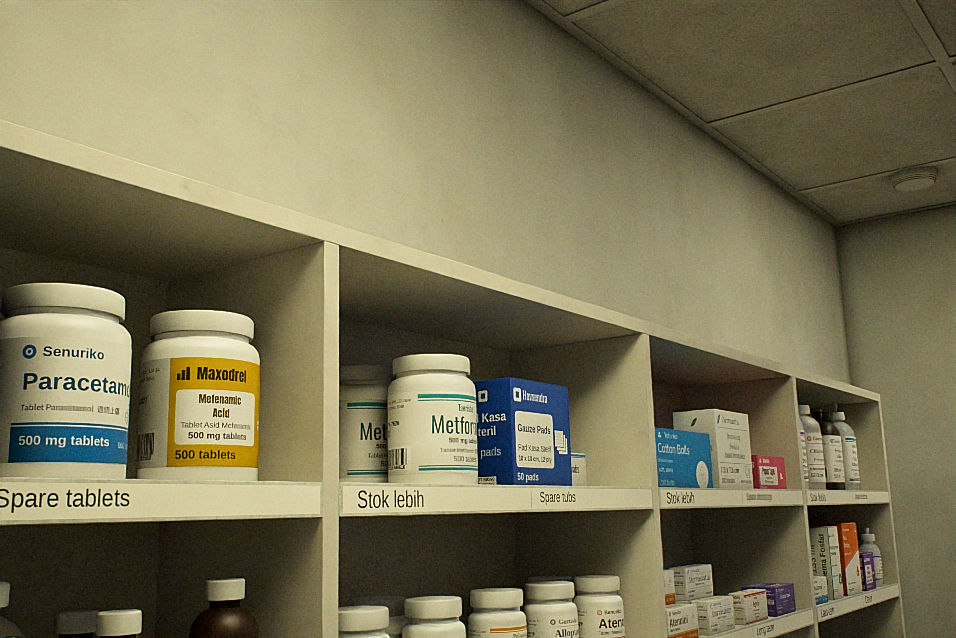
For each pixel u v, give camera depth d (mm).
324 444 782
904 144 2281
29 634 783
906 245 2801
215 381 728
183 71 999
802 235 2652
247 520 822
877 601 1974
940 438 2675
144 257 851
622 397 1280
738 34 1730
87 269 870
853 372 2840
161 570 882
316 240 813
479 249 1388
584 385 1318
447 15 1404
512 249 1459
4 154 607
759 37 1743
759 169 2415
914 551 2675
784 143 2255
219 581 724
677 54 1800
